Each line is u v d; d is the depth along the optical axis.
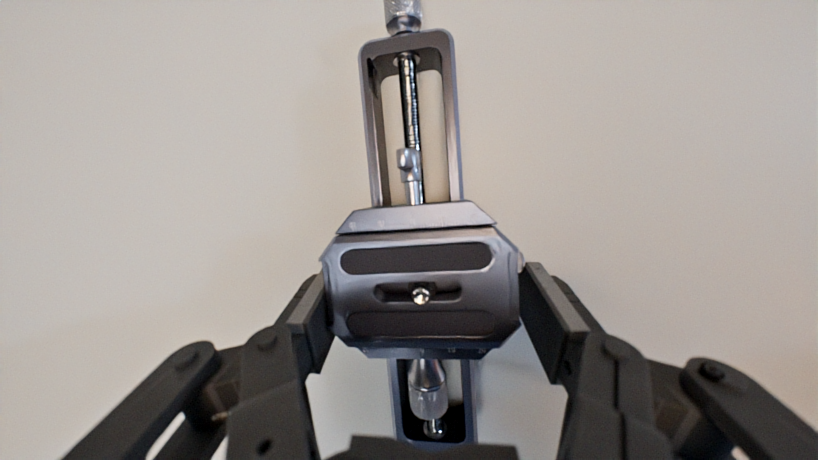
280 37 0.124
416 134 0.105
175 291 0.149
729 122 0.102
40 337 0.169
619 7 0.103
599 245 0.114
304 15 0.121
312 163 0.129
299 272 0.136
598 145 0.109
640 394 0.052
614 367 0.058
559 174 0.113
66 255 0.158
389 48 0.099
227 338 0.148
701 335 0.112
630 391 0.053
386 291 0.096
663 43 0.102
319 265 0.134
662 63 0.103
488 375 0.128
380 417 0.139
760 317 0.108
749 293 0.107
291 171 0.131
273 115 0.129
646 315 0.114
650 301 0.113
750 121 0.101
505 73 0.111
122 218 0.149
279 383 0.058
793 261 0.104
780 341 0.108
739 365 0.111
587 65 0.107
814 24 0.095
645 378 0.055
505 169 0.116
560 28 0.107
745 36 0.098
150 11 0.132
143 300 0.153
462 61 0.113
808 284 0.104
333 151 0.126
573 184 0.112
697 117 0.103
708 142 0.103
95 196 0.150
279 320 0.084
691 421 0.054
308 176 0.130
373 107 0.102
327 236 0.132
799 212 0.102
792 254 0.104
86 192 0.151
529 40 0.109
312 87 0.124
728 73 0.100
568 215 0.114
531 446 0.128
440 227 0.085
